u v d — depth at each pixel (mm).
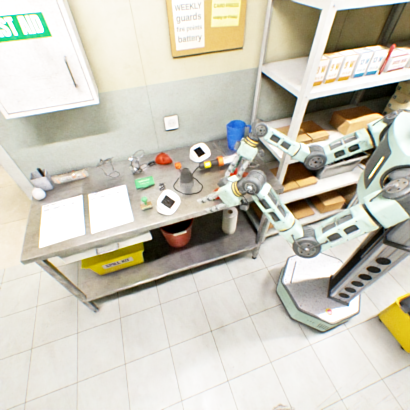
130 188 1397
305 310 1487
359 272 1257
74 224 1229
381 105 1847
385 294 1795
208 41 1228
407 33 1596
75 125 1325
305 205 2204
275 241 2130
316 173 1885
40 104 1049
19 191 2654
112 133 1427
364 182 925
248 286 1865
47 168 1451
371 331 1633
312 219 2132
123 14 1055
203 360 1548
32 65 945
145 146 1562
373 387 1433
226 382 1469
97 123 1356
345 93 1793
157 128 1499
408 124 816
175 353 1579
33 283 1931
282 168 1464
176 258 1777
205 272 1953
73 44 940
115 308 1782
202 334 1650
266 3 1204
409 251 1018
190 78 1346
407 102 1575
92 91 1079
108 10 1030
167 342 1623
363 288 1326
